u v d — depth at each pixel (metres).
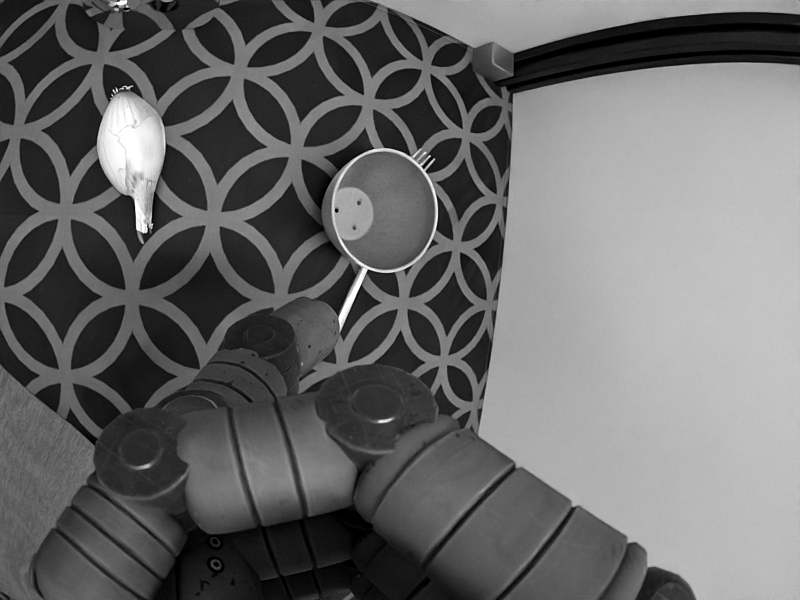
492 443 0.508
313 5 0.309
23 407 0.211
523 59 0.414
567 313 0.424
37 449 0.219
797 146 0.189
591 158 0.391
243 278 0.325
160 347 0.290
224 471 0.069
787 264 0.215
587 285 0.403
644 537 0.311
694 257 0.299
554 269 0.439
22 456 0.208
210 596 0.068
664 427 0.317
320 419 0.083
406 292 0.425
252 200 0.319
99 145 0.205
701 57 0.248
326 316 0.185
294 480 0.074
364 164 0.331
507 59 0.417
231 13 0.268
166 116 0.261
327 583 0.114
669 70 0.293
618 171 0.365
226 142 0.296
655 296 0.336
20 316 0.209
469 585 0.060
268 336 0.159
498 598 0.057
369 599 0.112
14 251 0.199
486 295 0.497
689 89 0.279
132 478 0.061
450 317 0.467
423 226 0.353
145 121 0.215
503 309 0.503
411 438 0.080
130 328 0.272
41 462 0.219
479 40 0.409
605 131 0.373
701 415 0.285
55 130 0.203
